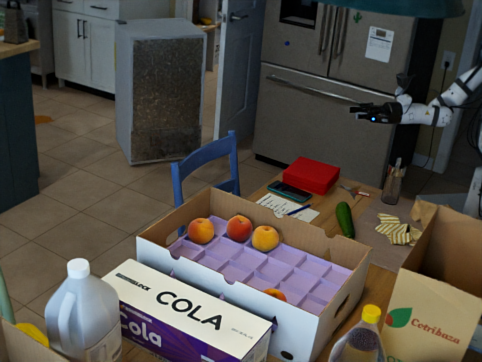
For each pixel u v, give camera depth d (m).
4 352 1.142
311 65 3.380
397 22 2.993
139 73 3.430
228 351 1.185
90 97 4.771
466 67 3.620
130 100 3.501
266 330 1.248
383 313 1.517
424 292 1.068
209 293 1.382
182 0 4.563
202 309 1.290
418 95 3.572
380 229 1.866
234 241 1.601
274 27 3.397
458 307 1.041
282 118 3.646
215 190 1.670
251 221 1.647
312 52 3.339
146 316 1.269
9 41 2.871
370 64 3.182
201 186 3.601
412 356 1.145
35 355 1.085
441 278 1.373
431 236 1.343
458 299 1.038
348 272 1.527
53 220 3.153
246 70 3.906
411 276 1.069
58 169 3.657
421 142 4.036
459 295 1.033
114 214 3.252
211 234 1.578
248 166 3.883
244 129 4.185
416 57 3.209
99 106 4.610
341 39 3.208
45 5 4.474
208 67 5.578
